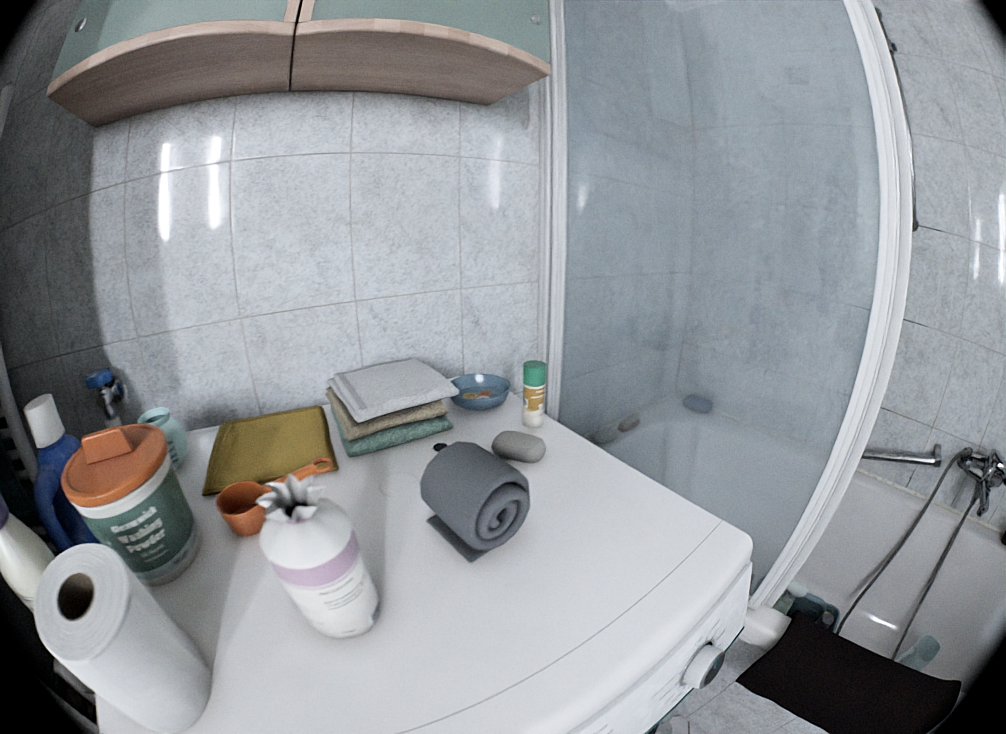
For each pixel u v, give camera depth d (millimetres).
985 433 276
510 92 532
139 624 72
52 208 200
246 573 209
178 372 419
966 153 240
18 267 162
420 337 657
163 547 167
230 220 425
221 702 89
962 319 365
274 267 484
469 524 245
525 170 690
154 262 362
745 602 249
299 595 154
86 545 86
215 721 71
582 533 295
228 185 407
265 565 224
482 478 263
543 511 327
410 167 565
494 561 266
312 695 125
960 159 266
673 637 184
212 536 236
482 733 120
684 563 246
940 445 418
